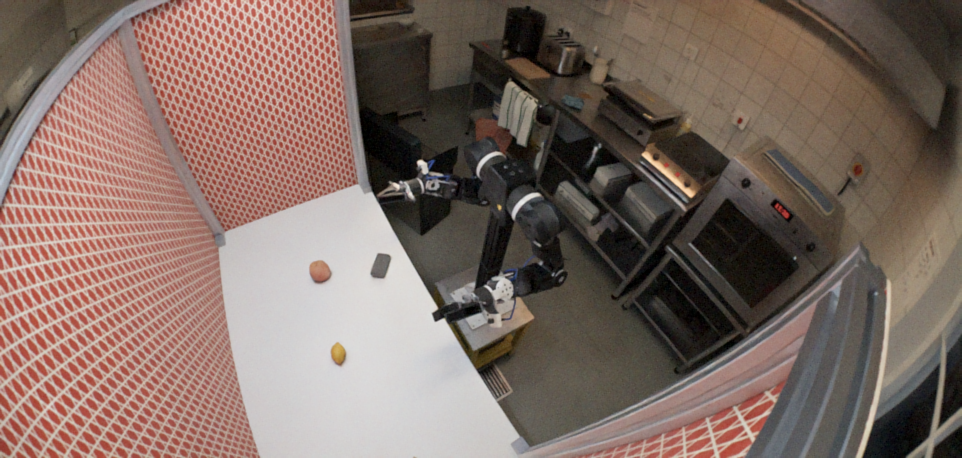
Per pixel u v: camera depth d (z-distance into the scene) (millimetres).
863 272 112
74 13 1002
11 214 145
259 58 911
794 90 1195
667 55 1800
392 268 1237
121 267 468
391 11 2632
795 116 1237
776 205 1033
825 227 937
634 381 1730
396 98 2936
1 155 103
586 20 2230
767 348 183
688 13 1562
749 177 1114
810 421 68
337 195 1457
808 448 58
